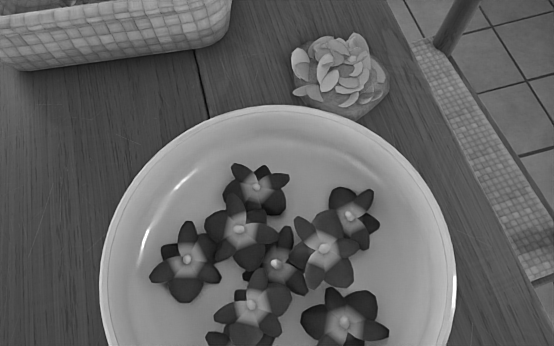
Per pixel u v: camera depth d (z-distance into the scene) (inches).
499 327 11.00
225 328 10.79
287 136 12.74
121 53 14.77
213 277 11.51
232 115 11.89
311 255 10.80
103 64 15.43
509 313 11.12
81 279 12.23
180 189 12.51
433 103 13.86
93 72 15.31
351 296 11.07
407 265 11.25
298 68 14.40
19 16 12.85
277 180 12.21
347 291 11.29
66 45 13.94
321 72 14.07
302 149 12.81
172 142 11.61
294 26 15.58
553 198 42.35
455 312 11.22
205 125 11.81
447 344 10.91
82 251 12.57
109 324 9.78
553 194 42.52
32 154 14.06
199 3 12.92
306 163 12.74
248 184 12.30
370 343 10.64
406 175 11.00
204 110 14.37
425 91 14.07
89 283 12.17
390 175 11.63
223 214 11.82
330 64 13.97
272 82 14.62
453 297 9.52
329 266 10.78
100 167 13.69
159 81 14.95
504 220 23.90
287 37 15.39
